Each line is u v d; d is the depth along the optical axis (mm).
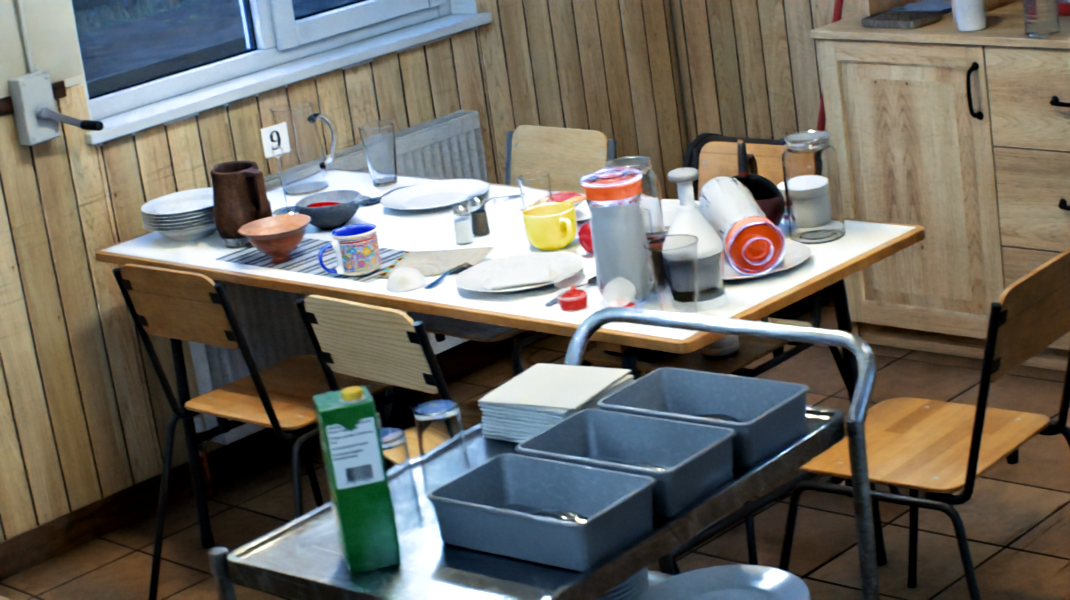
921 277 5755
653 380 3152
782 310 6296
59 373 5232
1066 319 3864
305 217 4761
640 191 4036
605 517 2686
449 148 5944
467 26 6041
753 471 2902
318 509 2980
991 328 3624
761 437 2932
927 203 5669
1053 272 3753
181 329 4580
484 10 6123
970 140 5523
